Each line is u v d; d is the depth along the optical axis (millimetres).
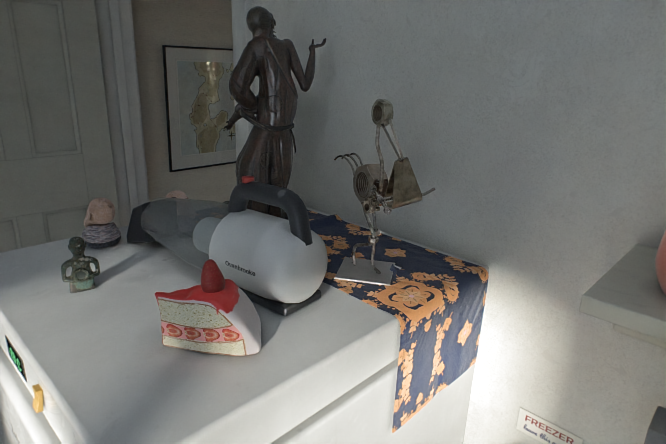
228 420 414
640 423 671
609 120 621
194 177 2242
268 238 564
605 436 710
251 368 480
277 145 839
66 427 421
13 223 1600
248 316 503
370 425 597
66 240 791
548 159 685
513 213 738
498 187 747
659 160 592
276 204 571
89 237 747
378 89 870
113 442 382
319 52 952
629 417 680
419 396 660
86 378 456
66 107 1625
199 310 482
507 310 780
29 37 1504
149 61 1959
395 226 908
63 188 1671
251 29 792
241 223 598
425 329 627
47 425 503
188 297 484
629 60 592
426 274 709
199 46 2101
